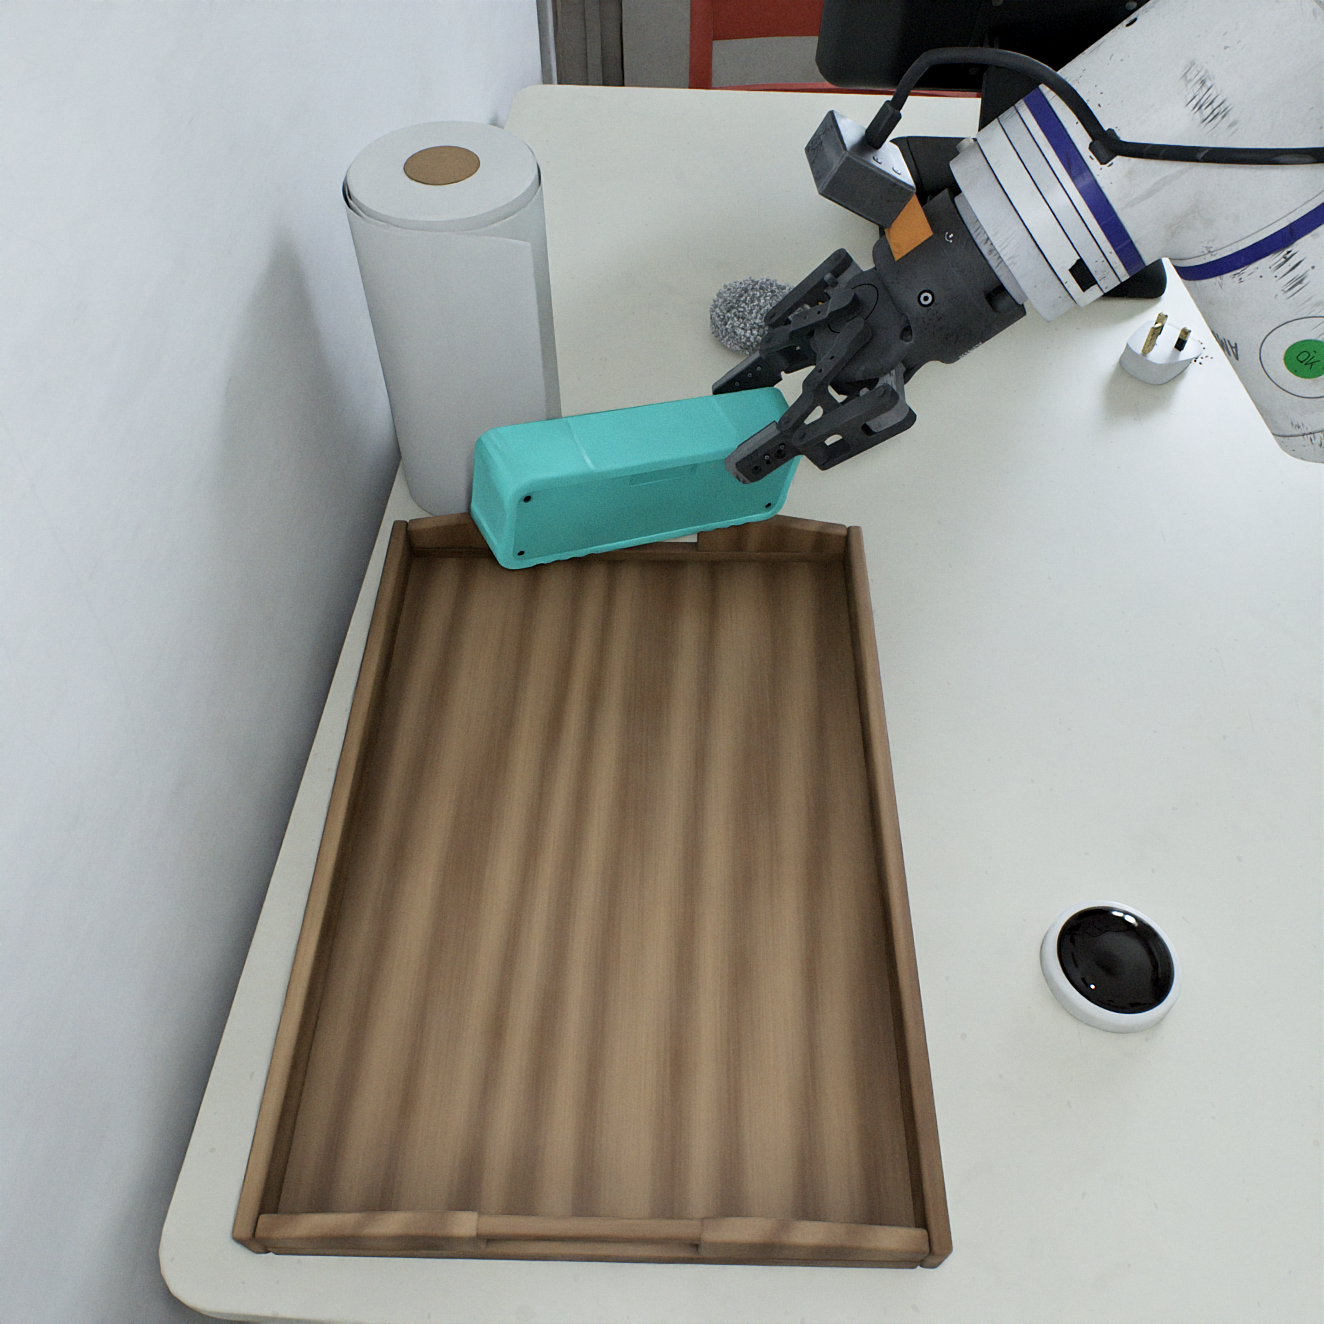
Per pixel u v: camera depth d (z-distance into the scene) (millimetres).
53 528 422
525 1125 521
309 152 654
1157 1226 502
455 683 677
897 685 684
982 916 592
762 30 1312
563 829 616
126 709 483
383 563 747
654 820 619
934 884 604
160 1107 534
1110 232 516
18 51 387
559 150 1071
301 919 593
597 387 857
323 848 580
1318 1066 544
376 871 601
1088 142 502
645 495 625
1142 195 504
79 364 433
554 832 615
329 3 672
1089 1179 514
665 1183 506
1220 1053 548
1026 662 695
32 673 414
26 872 418
